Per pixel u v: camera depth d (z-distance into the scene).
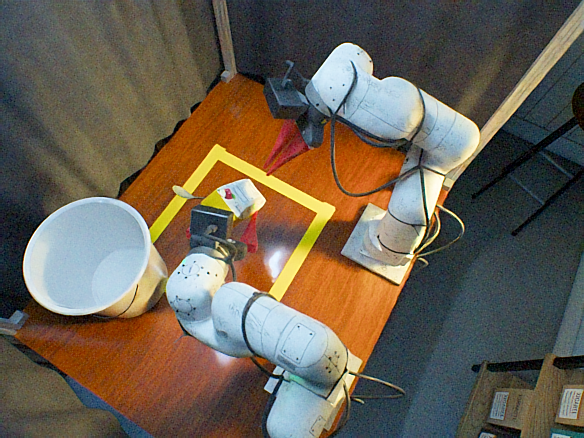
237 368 1.023
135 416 0.973
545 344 1.752
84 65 0.866
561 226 1.983
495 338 1.757
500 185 2.070
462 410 1.638
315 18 1.060
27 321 1.058
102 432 0.861
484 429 1.461
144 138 1.200
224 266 0.663
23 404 0.772
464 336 1.758
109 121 1.022
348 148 1.301
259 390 1.003
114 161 1.144
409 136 0.651
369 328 1.071
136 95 1.093
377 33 0.991
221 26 1.209
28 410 0.766
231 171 1.256
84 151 1.011
